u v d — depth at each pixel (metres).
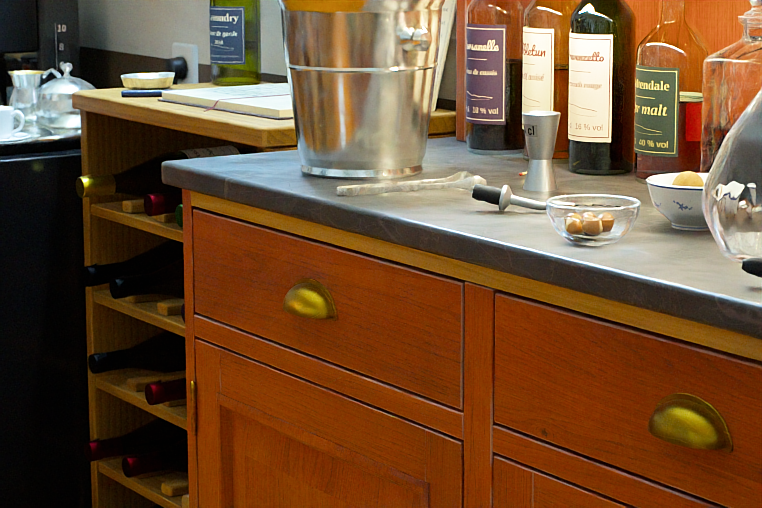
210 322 2.430
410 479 2.077
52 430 3.109
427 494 2.054
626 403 1.768
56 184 3.051
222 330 2.406
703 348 1.680
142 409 3.150
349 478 2.200
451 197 2.142
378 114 2.253
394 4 2.221
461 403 1.989
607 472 1.801
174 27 3.462
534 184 2.188
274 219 2.272
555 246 1.841
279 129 2.549
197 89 2.892
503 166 2.386
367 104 2.247
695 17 2.287
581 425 1.826
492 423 1.949
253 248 2.320
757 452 1.631
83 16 3.776
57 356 3.095
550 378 1.859
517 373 1.903
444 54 2.717
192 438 2.504
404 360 2.069
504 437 1.931
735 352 1.642
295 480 2.293
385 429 2.115
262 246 2.301
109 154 3.052
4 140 3.079
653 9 2.349
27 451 3.090
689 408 1.679
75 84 3.189
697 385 1.685
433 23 2.272
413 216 2.016
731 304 1.603
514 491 1.926
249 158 2.466
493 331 1.932
